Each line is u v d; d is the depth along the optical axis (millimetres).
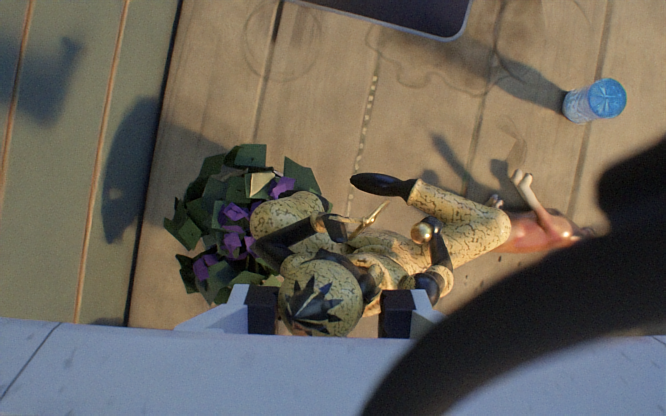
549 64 504
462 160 521
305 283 159
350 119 533
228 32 544
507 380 114
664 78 489
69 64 401
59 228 433
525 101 509
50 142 399
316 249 239
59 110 402
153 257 570
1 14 316
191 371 115
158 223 567
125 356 119
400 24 519
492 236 248
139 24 488
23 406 100
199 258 455
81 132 438
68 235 449
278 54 539
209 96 551
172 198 563
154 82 544
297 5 533
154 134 570
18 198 374
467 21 510
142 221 585
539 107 507
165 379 112
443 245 232
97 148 473
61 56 389
